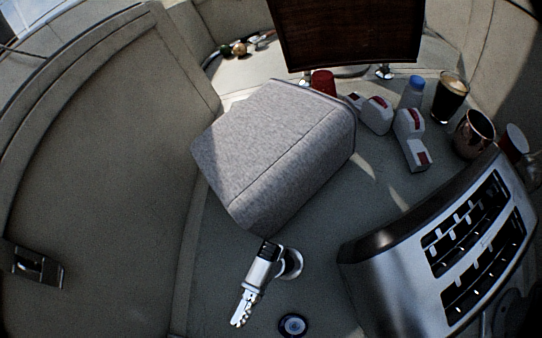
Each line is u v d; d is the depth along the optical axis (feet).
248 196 0.694
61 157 0.460
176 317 0.830
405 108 0.944
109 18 0.580
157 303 0.791
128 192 0.826
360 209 0.914
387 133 1.102
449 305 0.197
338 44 1.100
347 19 0.913
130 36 0.750
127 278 0.669
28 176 0.290
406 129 0.895
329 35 1.052
